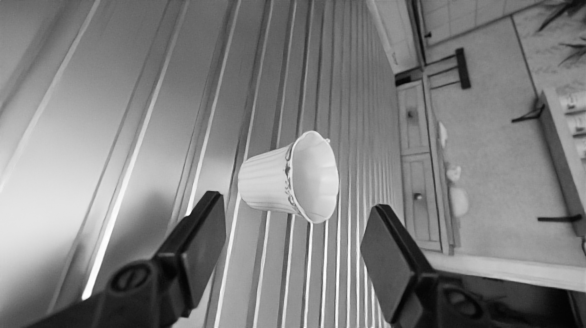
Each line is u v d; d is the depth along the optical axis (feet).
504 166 4.081
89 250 0.325
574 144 3.260
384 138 1.803
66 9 0.335
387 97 2.105
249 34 0.609
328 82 1.011
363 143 1.356
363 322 1.020
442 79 5.330
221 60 0.539
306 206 0.509
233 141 0.520
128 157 0.367
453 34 5.425
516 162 3.995
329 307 0.788
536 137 3.938
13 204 0.250
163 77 0.404
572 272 3.177
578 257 3.226
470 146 4.518
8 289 0.241
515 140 4.105
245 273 0.504
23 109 0.289
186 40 0.450
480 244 3.933
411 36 3.502
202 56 0.477
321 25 1.066
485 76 4.770
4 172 0.250
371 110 1.571
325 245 0.824
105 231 0.319
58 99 0.290
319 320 0.753
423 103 3.621
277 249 0.601
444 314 0.180
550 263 3.369
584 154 3.294
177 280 0.214
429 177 3.204
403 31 3.438
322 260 0.812
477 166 4.335
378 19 3.207
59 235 0.276
